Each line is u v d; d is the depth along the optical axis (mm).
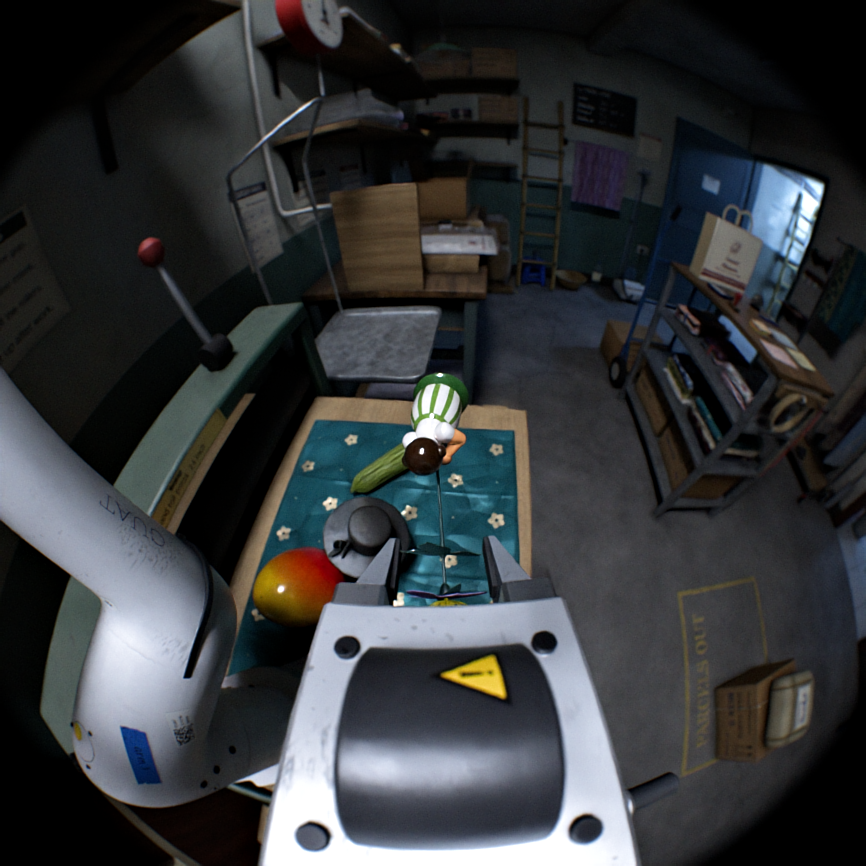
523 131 1811
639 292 2520
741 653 706
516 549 376
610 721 702
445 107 1782
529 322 2339
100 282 295
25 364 182
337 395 1409
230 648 118
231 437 404
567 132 1772
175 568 98
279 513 423
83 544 59
